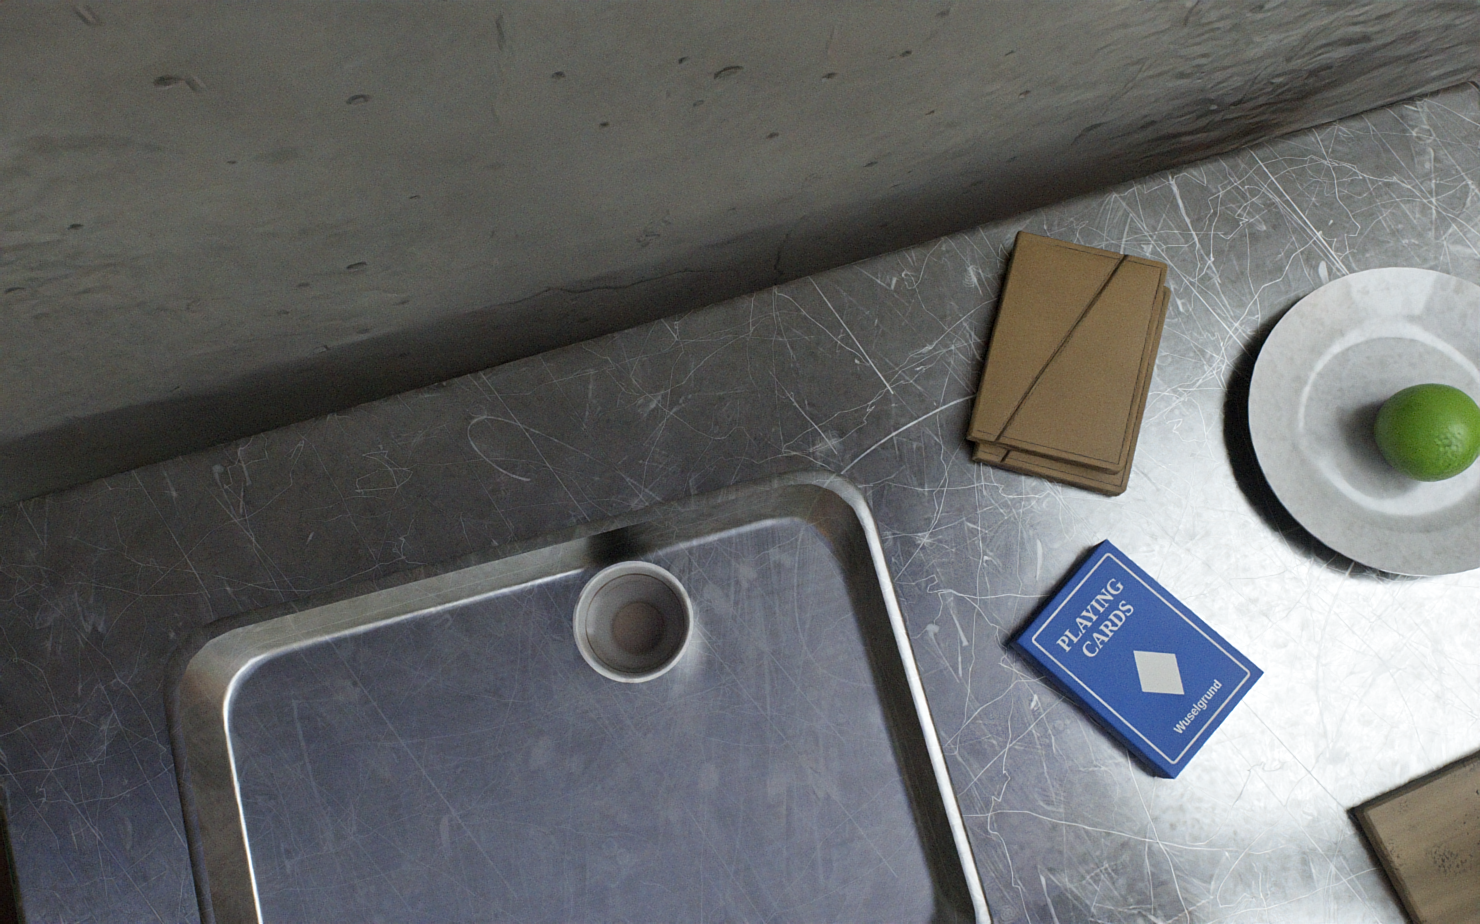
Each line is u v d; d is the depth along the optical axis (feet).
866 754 2.142
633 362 2.284
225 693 2.165
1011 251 2.316
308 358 2.395
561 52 1.662
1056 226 2.324
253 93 1.558
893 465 2.246
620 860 2.114
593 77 1.742
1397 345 2.261
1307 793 2.139
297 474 2.252
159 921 2.117
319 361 2.425
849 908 2.098
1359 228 2.318
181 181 1.698
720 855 2.114
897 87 2.038
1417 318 2.250
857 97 2.030
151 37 1.409
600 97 1.797
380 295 2.217
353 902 2.107
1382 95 2.760
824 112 2.045
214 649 2.130
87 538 2.234
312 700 2.167
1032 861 2.122
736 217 2.342
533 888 2.108
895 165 2.332
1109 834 2.129
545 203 2.061
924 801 2.102
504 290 2.352
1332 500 2.194
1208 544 2.216
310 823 2.130
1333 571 2.206
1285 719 2.161
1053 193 2.730
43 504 2.246
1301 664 2.177
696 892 2.104
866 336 2.289
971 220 2.738
